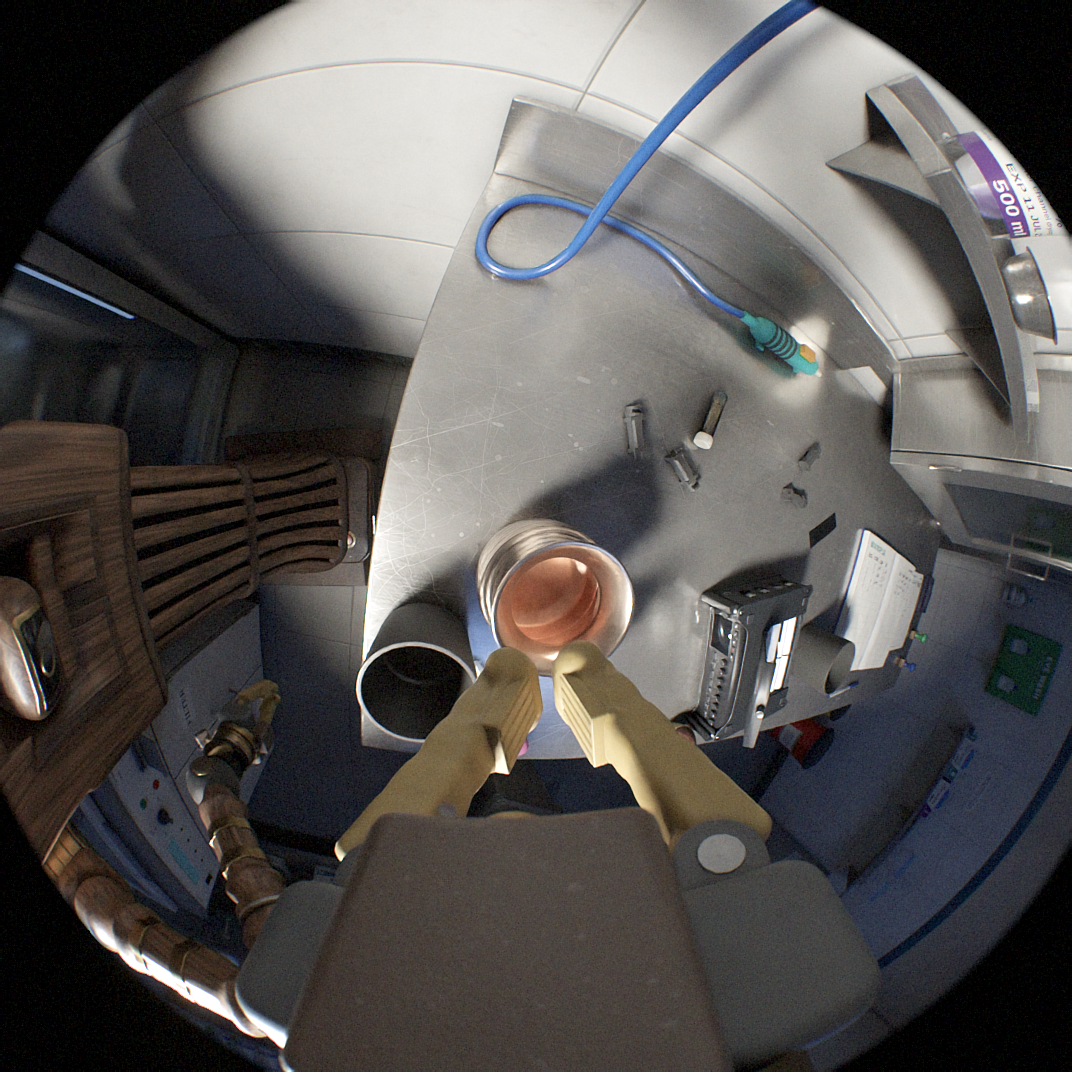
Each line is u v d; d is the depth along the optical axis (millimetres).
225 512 415
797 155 111
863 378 382
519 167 205
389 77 83
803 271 237
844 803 1367
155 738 349
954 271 107
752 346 323
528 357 266
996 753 552
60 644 82
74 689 86
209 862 367
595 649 123
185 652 541
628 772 83
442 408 256
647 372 295
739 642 323
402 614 250
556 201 230
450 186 245
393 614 259
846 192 119
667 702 378
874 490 445
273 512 613
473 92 116
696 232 248
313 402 923
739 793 57
